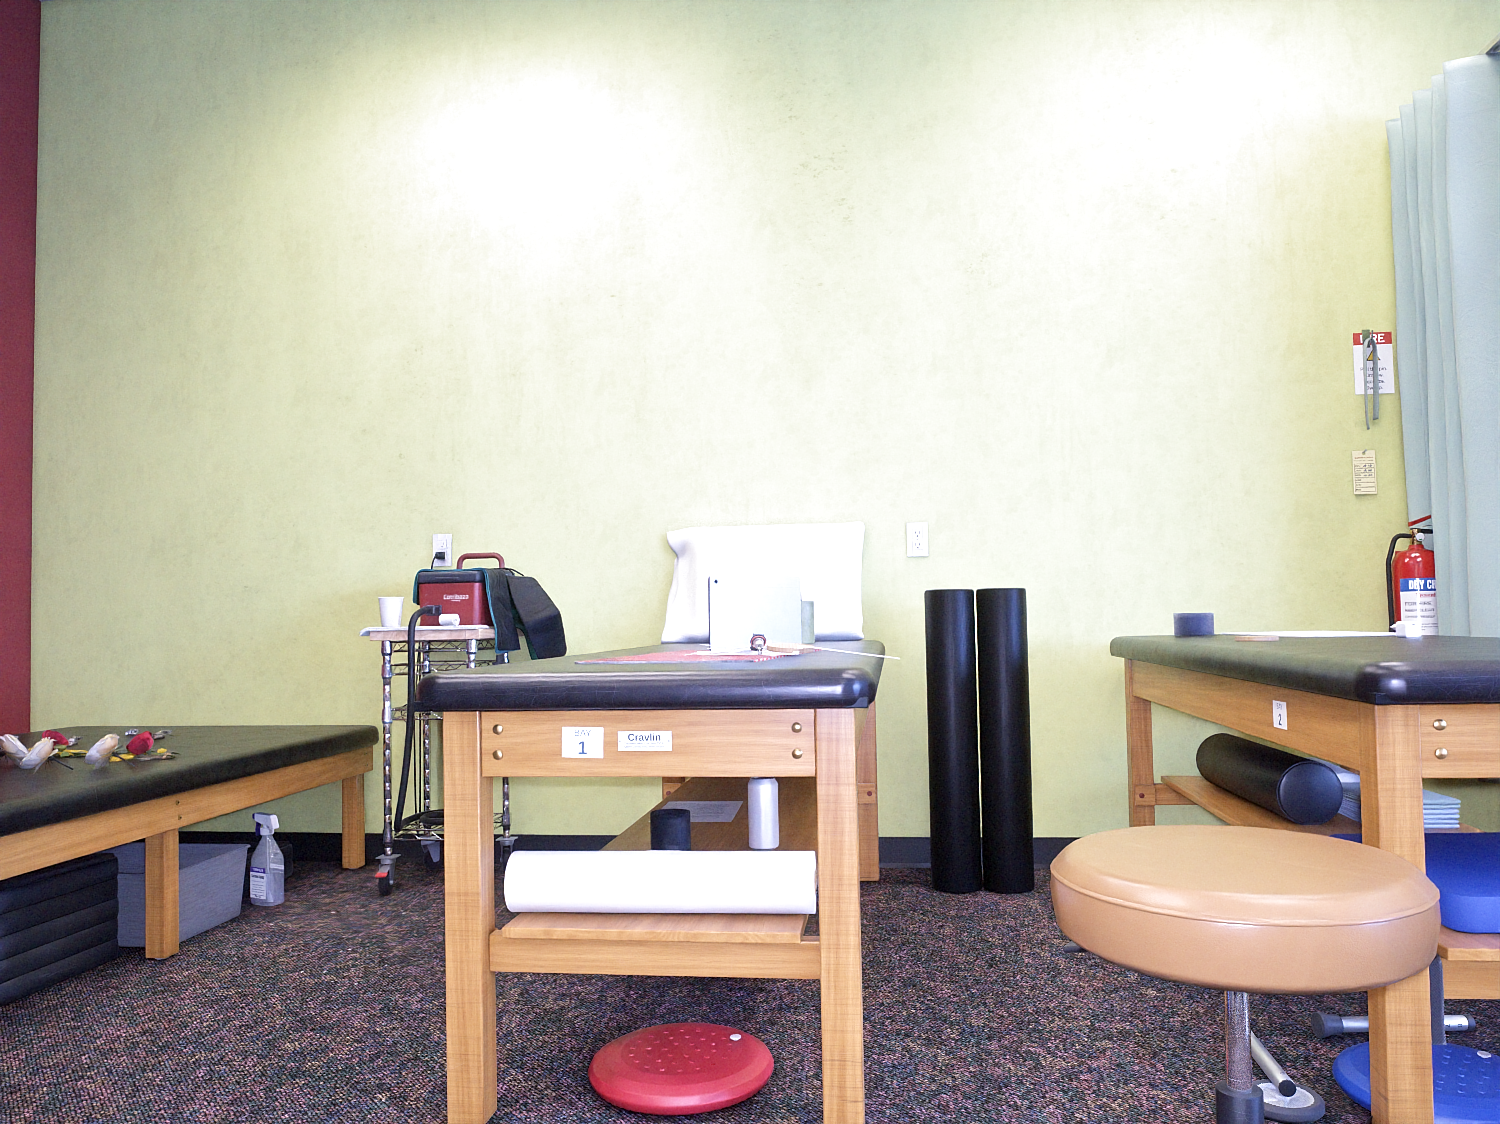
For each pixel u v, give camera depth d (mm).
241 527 3874
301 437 3858
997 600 3200
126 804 2473
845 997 1681
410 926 2939
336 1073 1975
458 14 3847
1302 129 3465
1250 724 2144
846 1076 1676
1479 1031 2053
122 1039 2150
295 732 3486
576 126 3774
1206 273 3486
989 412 3556
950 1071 1938
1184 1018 2163
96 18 4032
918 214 3611
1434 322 3169
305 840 3793
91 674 3926
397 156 3855
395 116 3862
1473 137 2984
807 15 3686
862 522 3594
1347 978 994
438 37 3853
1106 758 3466
